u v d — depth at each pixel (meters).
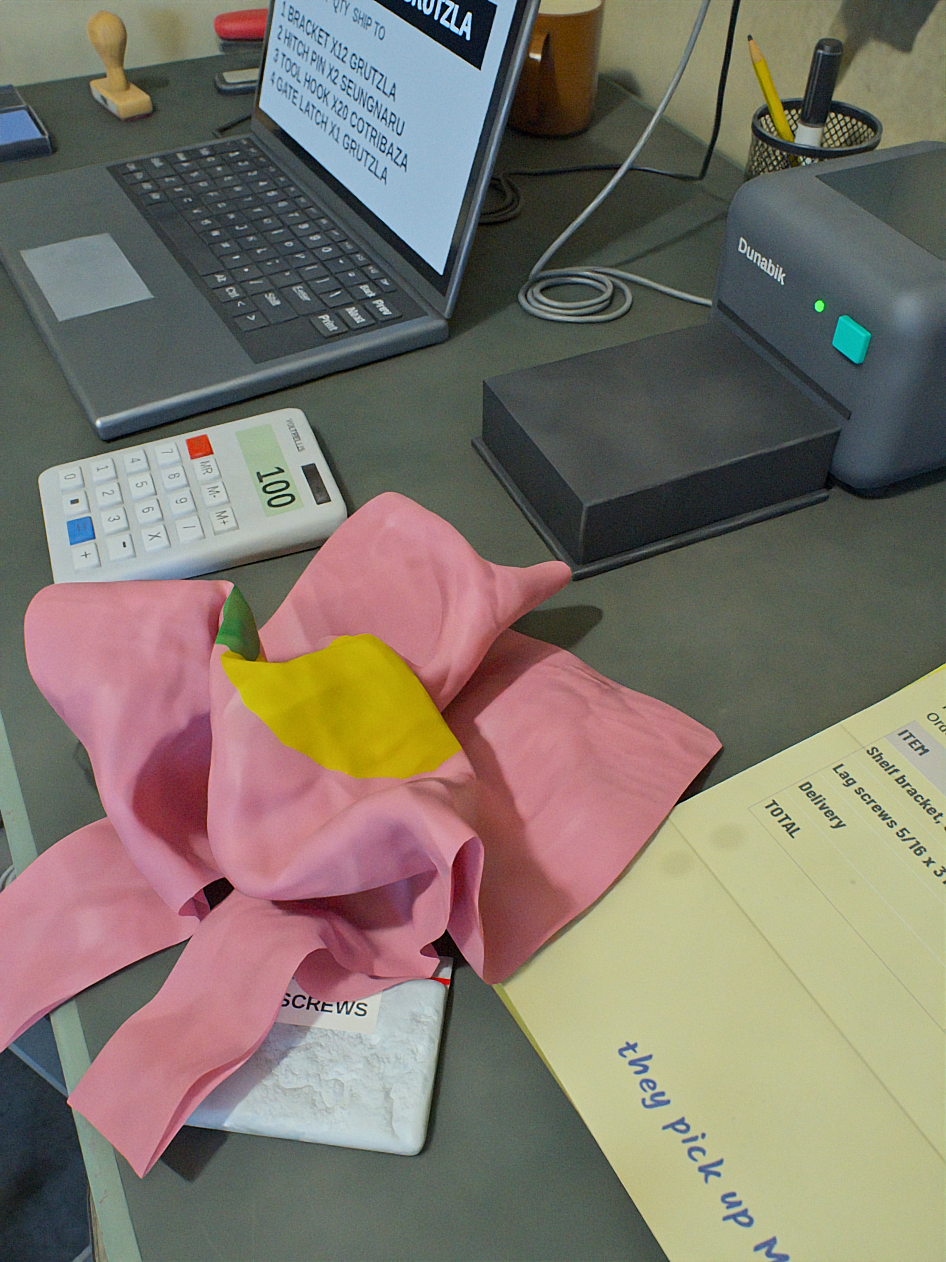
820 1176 0.339
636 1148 0.344
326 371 0.655
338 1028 0.372
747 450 0.541
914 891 0.409
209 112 0.939
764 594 0.536
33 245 0.737
